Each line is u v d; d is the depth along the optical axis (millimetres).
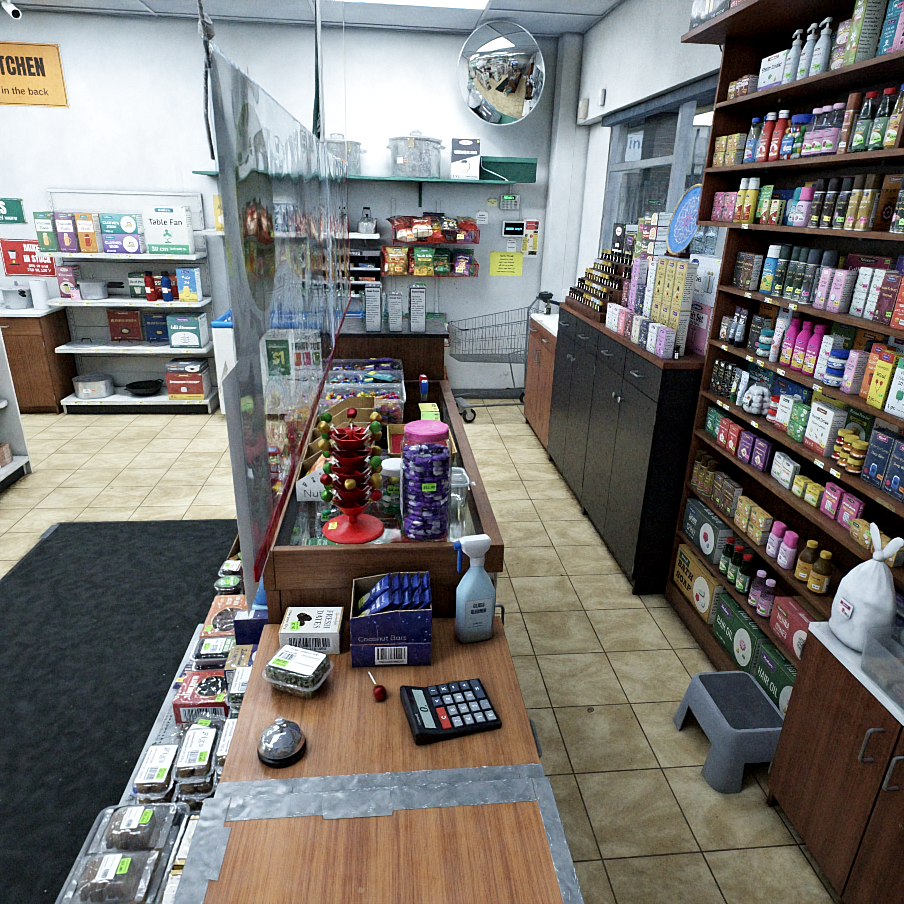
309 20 4935
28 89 5021
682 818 2022
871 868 1604
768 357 2388
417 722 1198
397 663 1381
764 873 1861
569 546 3616
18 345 5261
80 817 1963
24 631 2783
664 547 3097
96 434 5086
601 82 4671
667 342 2793
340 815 1022
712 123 2660
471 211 5676
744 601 2483
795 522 2483
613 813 2032
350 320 3053
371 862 952
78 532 3604
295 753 1144
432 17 4760
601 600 3129
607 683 2585
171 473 4414
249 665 1748
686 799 2087
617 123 4618
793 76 2177
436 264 5537
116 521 3744
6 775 2097
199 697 1902
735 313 2582
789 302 2178
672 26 3512
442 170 5532
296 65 5147
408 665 1385
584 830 1974
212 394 5742
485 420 5675
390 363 2704
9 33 4888
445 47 5203
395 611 1334
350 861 952
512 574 3327
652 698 2513
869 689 1604
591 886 1812
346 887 916
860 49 1863
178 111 5181
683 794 2105
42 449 4761
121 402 5503
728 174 2733
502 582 3254
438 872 940
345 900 899
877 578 1647
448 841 986
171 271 5591
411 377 2856
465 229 5480
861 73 1898
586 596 3158
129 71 5051
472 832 1001
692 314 2990
